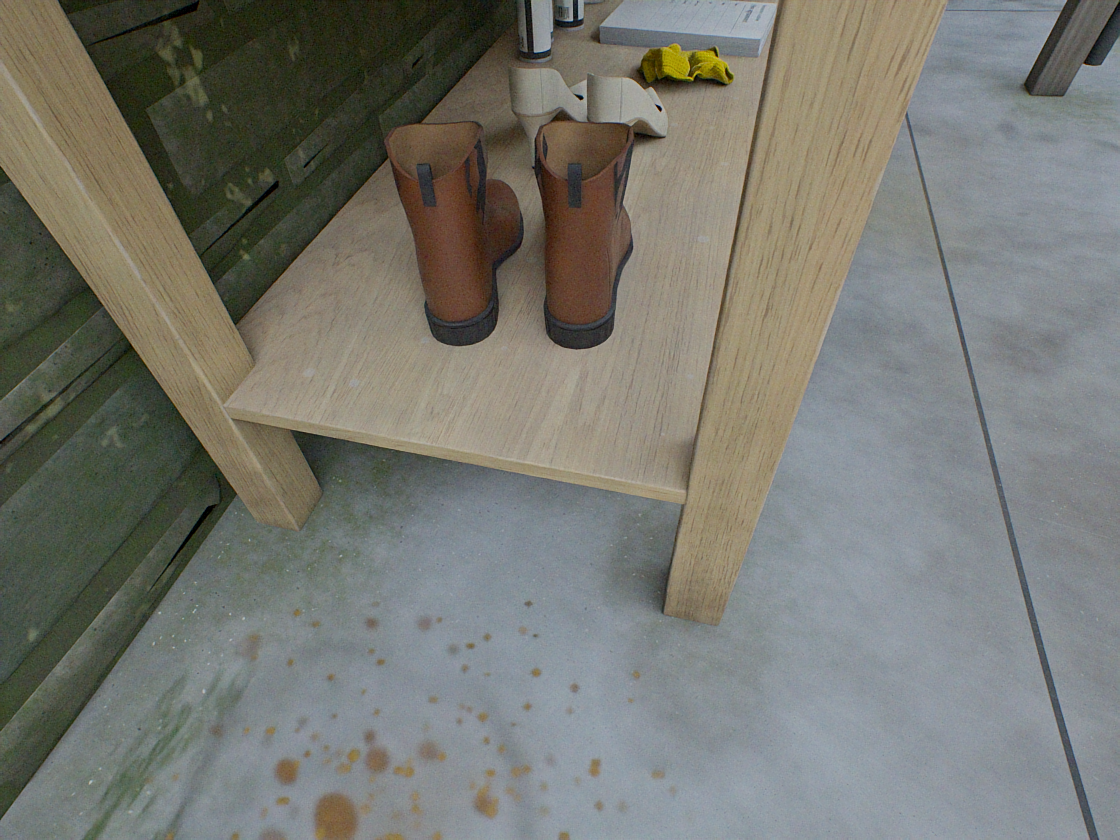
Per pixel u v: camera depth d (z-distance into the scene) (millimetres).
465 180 524
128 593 645
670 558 711
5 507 517
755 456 450
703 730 590
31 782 584
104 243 460
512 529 744
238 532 755
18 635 542
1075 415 829
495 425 559
